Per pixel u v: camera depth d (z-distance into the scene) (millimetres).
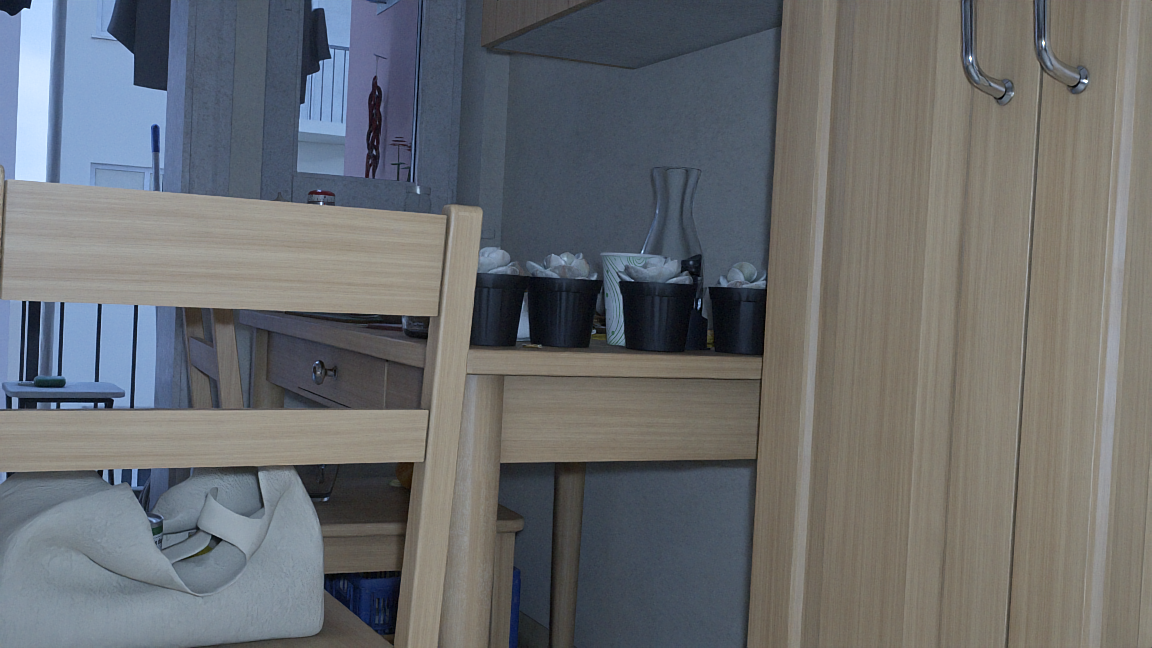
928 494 1039
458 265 1037
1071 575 895
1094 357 883
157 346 2925
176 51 2804
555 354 1256
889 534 1076
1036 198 937
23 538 1082
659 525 2254
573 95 2651
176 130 2758
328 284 988
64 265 889
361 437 1024
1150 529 837
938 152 1039
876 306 1102
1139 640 842
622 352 1311
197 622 1137
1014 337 952
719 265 2101
